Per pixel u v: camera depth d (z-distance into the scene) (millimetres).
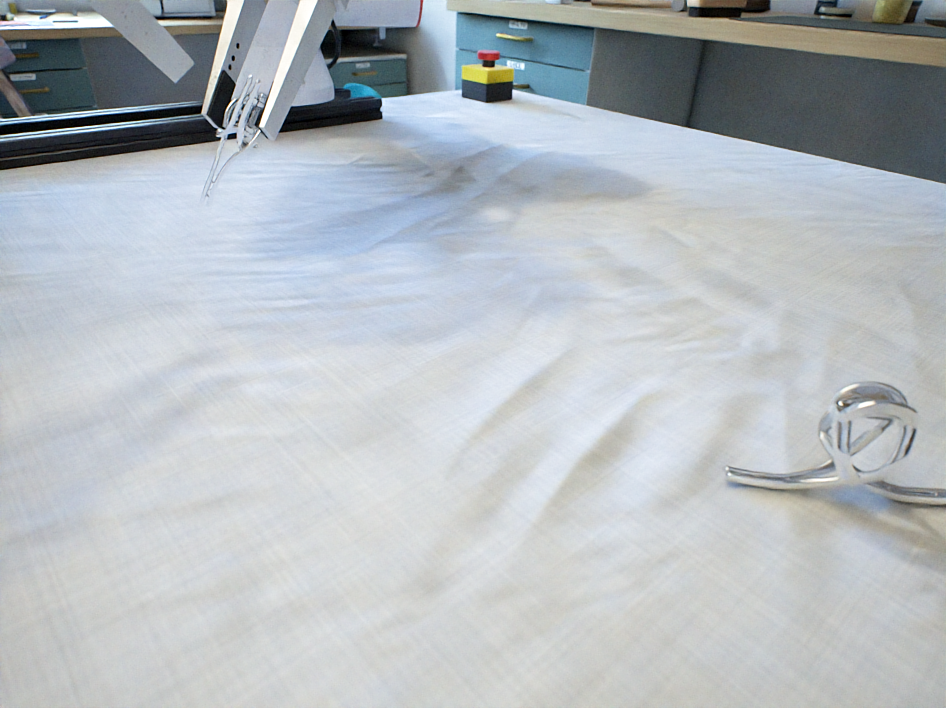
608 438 339
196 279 485
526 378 385
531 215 636
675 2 1569
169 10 2423
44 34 2049
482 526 283
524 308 463
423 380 379
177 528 275
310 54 415
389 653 229
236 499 291
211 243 546
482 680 222
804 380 394
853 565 271
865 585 262
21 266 494
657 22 1450
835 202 708
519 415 353
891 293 508
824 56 1732
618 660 230
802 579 264
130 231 563
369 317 443
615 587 257
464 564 264
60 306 441
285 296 466
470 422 346
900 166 1685
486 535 278
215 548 267
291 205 636
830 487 301
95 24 2180
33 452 313
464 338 423
